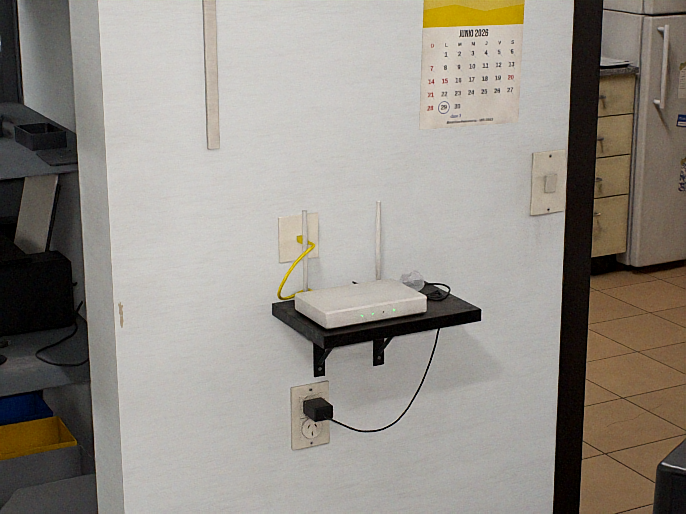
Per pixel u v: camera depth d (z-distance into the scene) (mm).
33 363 2683
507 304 2630
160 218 2257
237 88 2264
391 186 2447
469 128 2493
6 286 2791
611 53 5921
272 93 2296
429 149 2465
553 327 2696
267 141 2313
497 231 2578
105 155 2188
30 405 3144
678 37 5759
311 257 2400
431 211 2499
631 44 5797
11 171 2478
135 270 2259
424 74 2421
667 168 5904
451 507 2687
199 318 2334
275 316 2382
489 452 2698
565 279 2676
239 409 2413
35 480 2813
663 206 5946
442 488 2665
